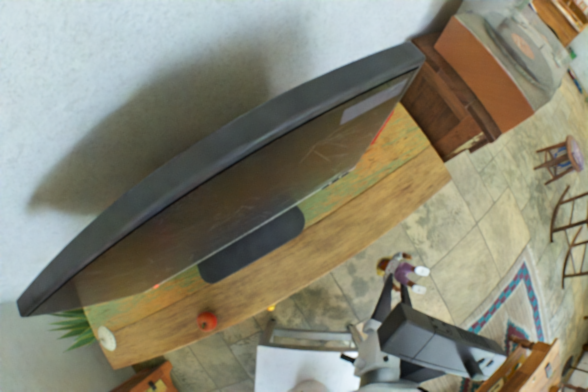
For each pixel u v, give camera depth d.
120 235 0.180
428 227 1.158
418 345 0.114
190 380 0.977
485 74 0.427
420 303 1.061
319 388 0.659
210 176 0.195
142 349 0.559
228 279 0.620
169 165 0.187
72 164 0.310
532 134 1.281
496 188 1.190
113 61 0.228
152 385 0.746
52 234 0.396
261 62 0.419
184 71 0.332
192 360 1.013
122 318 0.585
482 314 1.002
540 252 1.056
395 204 0.657
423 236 1.147
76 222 0.445
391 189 0.667
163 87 0.333
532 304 0.962
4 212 0.214
